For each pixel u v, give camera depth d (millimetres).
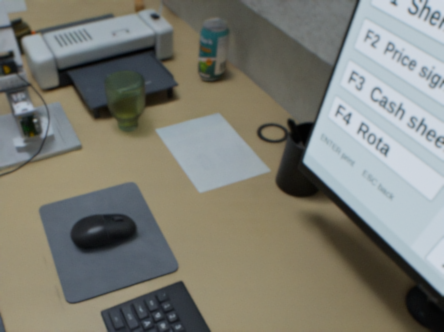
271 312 598
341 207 573
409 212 473
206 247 670
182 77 968
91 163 797
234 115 877
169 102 910
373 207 519
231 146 815
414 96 417
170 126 857
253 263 650
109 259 655
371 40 438
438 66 385
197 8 1058
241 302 609
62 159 806
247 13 888
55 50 898
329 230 686
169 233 689
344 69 483
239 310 601
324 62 745
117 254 661
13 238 690
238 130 847
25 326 593
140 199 731
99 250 666
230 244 673
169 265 646
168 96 912
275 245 670
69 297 615
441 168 419
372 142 484
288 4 713
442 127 403
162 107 900
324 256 655
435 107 402
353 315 593
